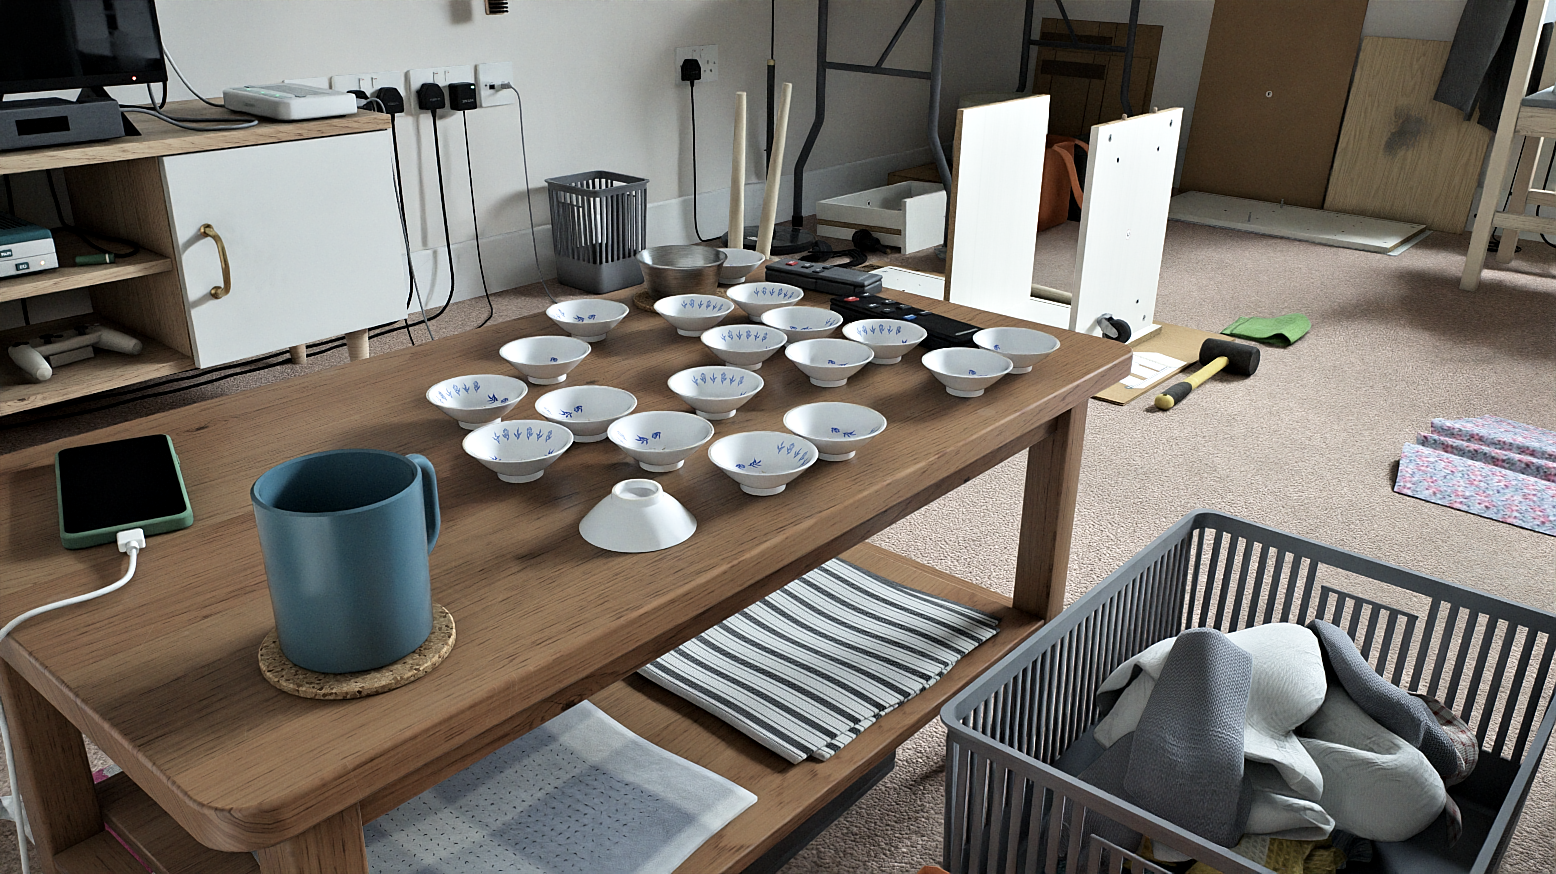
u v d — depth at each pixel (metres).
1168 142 2.397
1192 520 1.287
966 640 1.179
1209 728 0.957
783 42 3.321
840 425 0.931
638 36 2.927
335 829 0.613
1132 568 1.187
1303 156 3.730
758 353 1.053
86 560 0.744
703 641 1.173
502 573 0.739
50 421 2.039
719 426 0.960
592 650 0.678
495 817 0.938
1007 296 2.647
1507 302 2.860
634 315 1.224
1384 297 2.881
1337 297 2.874
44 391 1.755
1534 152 3.083
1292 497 1.853
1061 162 3.450
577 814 0.943
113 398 2.140
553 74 2.767
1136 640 1.242
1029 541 1.217
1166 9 3.931
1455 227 3.488
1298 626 1.097
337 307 2.045
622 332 1.173
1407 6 3.493
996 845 0.957
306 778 0.561
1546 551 1.706
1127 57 3.770
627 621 0.695
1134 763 0.945
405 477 0.652
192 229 1.828
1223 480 1.906
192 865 0.893
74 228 1.984
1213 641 1.005
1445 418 2.168
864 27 3.568
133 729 0.592
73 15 1.771
